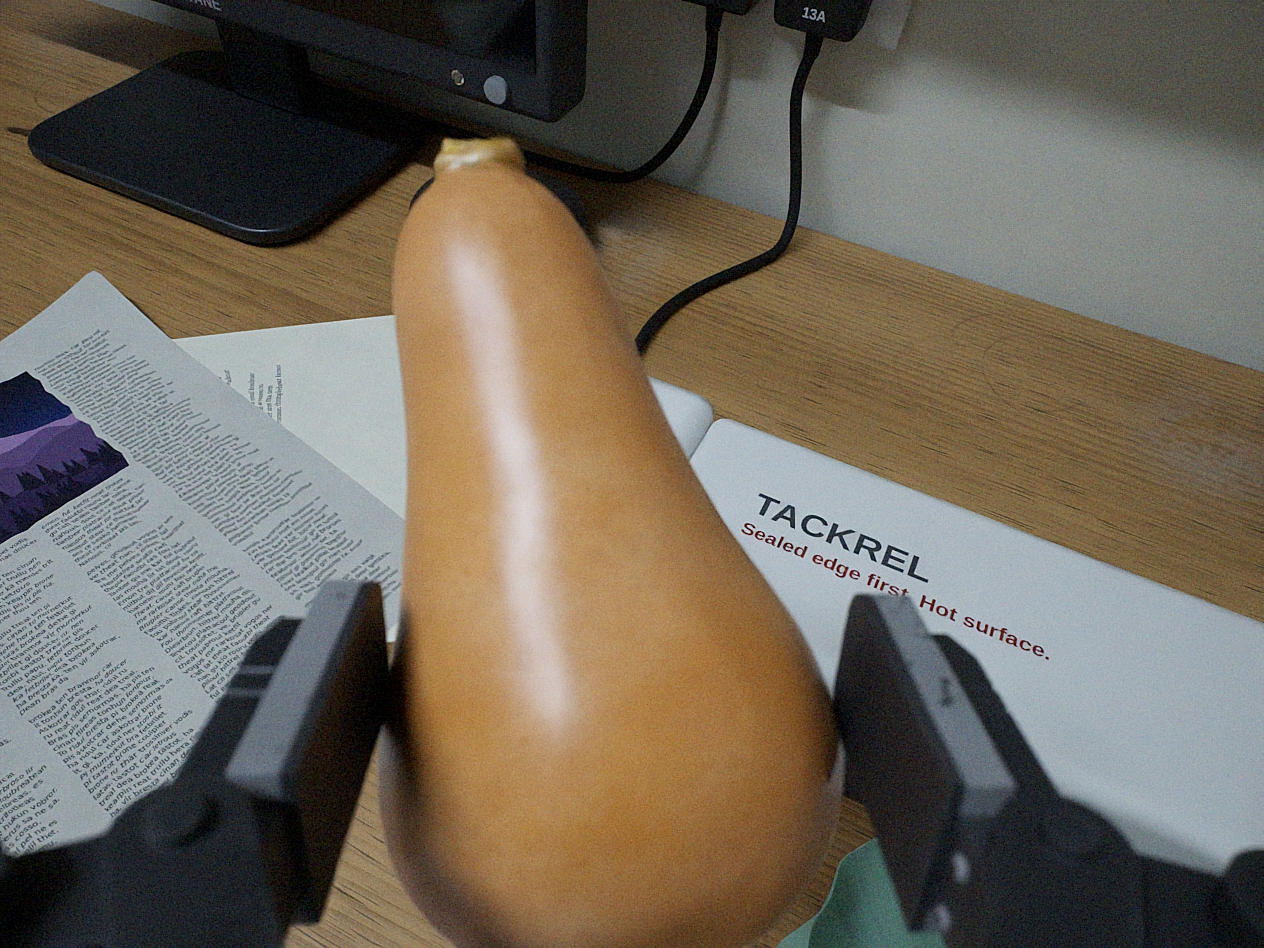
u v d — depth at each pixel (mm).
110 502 398
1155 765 273
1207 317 513
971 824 88
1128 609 310
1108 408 478
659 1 532
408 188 578
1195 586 403
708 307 515
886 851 105
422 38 466
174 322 481
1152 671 295
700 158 592
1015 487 437
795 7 470
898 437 455
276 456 421
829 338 503
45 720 331
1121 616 308
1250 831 261
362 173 561
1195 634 305
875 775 109
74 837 306
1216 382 497
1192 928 78
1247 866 79
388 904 298
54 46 677
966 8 462
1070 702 286
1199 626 307
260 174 554
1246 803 267
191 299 494
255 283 507
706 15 502
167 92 614
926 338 508
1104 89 458
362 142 585
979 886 84
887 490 340
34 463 411
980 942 71
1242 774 273
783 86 533
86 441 421
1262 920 74
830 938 297
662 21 540
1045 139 487
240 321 485
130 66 664
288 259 523
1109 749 276
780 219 595
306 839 89
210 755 92
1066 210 508
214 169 555
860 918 300
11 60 659
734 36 526
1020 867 77
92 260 512
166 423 431
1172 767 273
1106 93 459
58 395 440
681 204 584
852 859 298
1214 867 264
